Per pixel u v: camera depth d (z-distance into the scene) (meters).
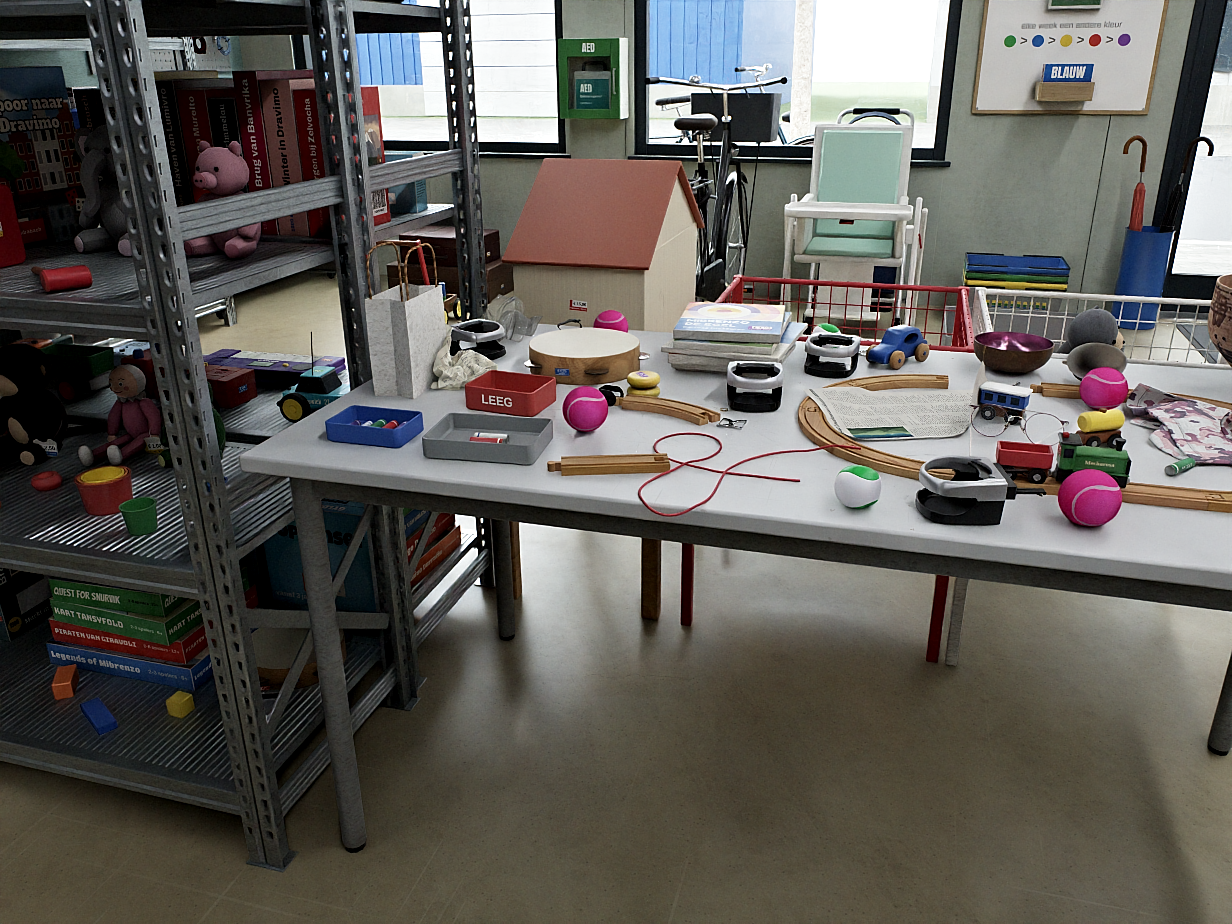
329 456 1.359
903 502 1.203
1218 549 1.082
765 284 5.493
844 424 1.452
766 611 2.378
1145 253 4.642
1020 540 1.106
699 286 4.000
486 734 1.954
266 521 1.609
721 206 4.548
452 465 1.325
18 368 1.797
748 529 1.181
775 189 5.290
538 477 1.284
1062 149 4.832
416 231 5.551
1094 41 4.615
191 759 1.682
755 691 2.079
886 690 2.078
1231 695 1.826
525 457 1.316
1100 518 1.106
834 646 2.235
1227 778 1.817
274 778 1.601
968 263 4.658
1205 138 4.429
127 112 1.194
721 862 1.638
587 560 2.628
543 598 2.445
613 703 2.044
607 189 2.197
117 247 1.687
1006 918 1.527
